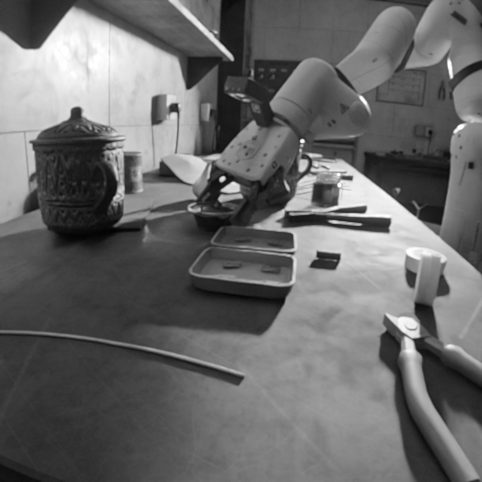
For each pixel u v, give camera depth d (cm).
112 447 15.2
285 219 56.9
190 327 26.1
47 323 25.0
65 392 18.4
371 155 265.4
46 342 22.7
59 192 39.7
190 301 29.9
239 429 17.0
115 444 15.4
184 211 59.1
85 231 42.6
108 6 67.3
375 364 22.2
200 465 14.7
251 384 20.4
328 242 46.6
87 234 45.6
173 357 22.4
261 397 19.3
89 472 13.6
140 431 16.4
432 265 28.1
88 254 38.9
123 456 14.8
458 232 56.1
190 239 45.5
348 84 61.7
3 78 46.1
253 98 43.9
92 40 67.7
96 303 28.5
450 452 13.7
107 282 32.4
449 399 18.6
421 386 18.2
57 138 37.9
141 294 30.6
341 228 53.4
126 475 13.8
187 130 142.5
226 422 17.4
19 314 25.7
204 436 16.4
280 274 35.4
